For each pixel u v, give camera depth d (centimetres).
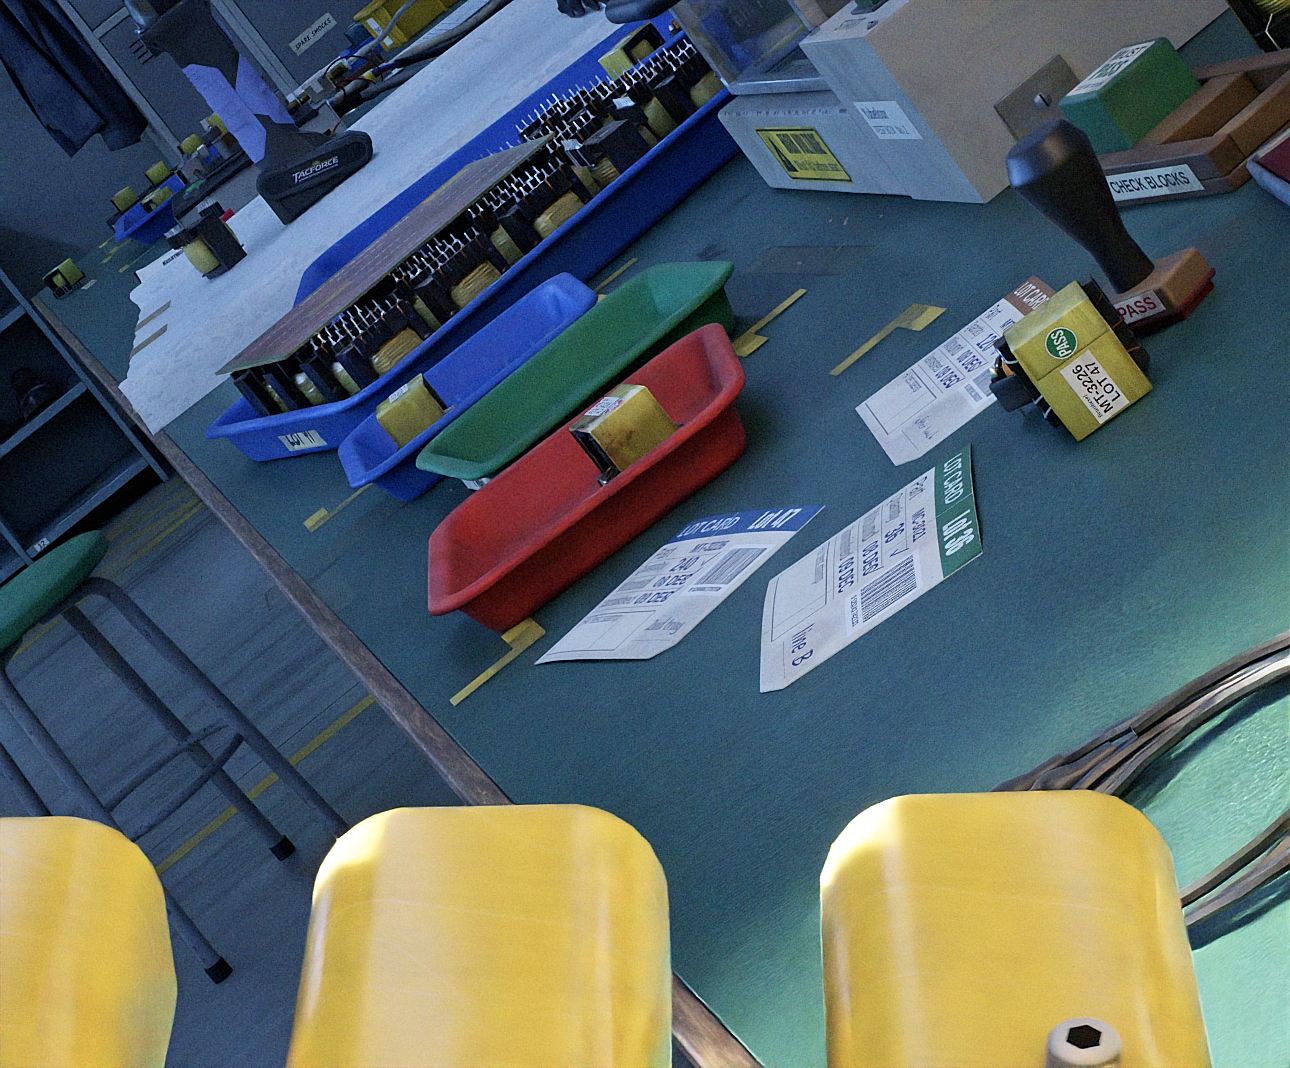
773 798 89.6
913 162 136.6
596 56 235.0
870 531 103.8
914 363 118.2
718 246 160.6
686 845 91.0
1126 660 81.3
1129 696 79.3
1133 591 85.0
